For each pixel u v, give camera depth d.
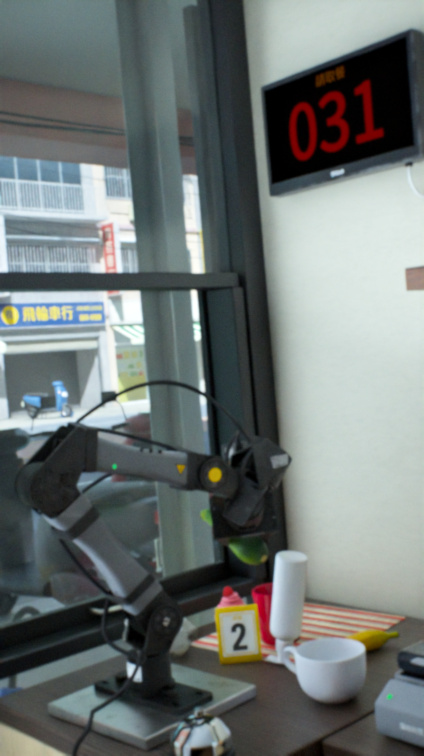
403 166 1.591
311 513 1.821
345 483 1.749
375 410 1.681
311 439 1.804
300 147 1.696
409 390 1.621
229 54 1.808
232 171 1.822
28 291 1.528
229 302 1.802
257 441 1.404
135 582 1.278
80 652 1.532
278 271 1.833
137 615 1.285
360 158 1.596
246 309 1.825
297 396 1.822
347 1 1.651
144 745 1.171
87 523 1.244
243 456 1.407
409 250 1.596
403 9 1.565
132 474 1.294
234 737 1.190
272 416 1.857
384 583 1.699
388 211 1.623
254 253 1.837
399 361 1.632
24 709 1.351
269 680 1.387
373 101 1.565
